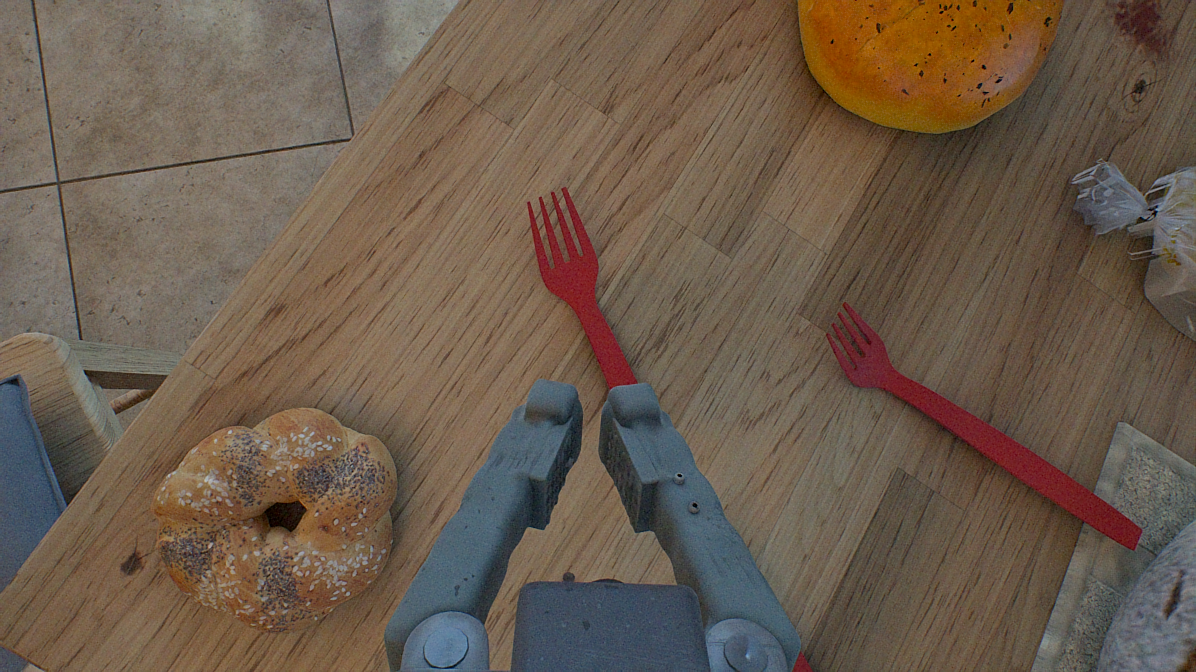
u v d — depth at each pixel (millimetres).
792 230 319
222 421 268
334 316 281
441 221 293
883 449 311
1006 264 334
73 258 967
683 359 302
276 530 251
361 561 249
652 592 107
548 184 303
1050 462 323
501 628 274
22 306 948
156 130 1009
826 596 297
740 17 330
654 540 289
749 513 297
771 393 306
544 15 314
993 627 307
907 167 333
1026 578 313
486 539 158
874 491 307
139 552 257
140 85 1014
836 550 301
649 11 323
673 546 172
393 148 294
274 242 281
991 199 338
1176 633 270
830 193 325
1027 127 348
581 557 283
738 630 138
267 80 1045
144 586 256
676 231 310
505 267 295
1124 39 366
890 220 328
